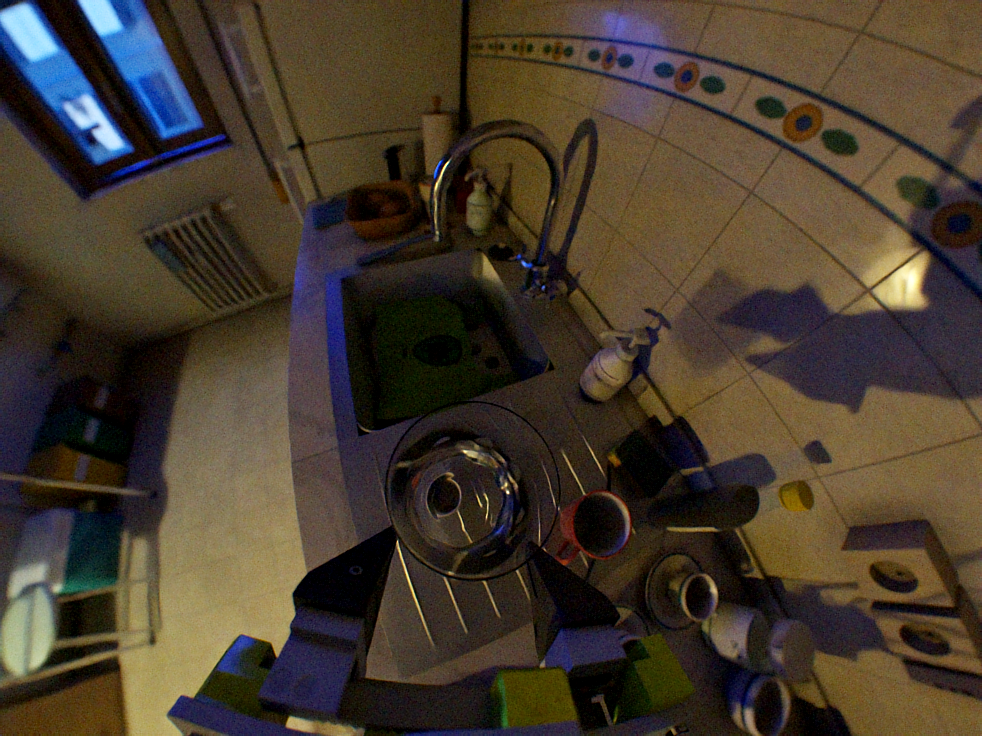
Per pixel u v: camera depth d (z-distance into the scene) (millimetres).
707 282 280
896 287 114
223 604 710
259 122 803
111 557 613
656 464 363
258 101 736
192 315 1314
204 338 1356
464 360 641
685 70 189
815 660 189
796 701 196
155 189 734
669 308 347
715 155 211
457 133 759
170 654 538
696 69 180
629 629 264
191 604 668
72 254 637
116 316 982
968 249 67
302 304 484
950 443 92
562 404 434
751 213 205
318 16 353
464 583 285
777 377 230
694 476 367
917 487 114
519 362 611
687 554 312
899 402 126
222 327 1421
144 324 1136
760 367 246
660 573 301
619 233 384
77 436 637
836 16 73
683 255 298
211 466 990
